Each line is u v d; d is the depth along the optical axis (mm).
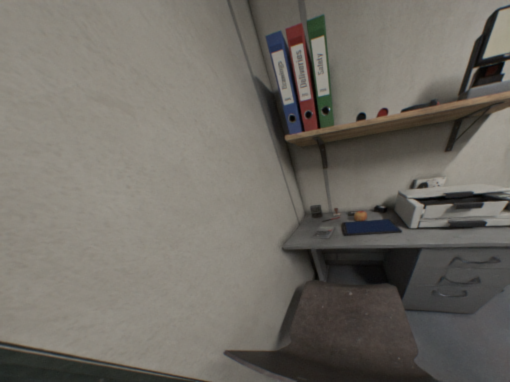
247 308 474
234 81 465
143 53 254
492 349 722
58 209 173
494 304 925
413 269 693
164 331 265
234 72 467
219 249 383
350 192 986
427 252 608
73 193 183
